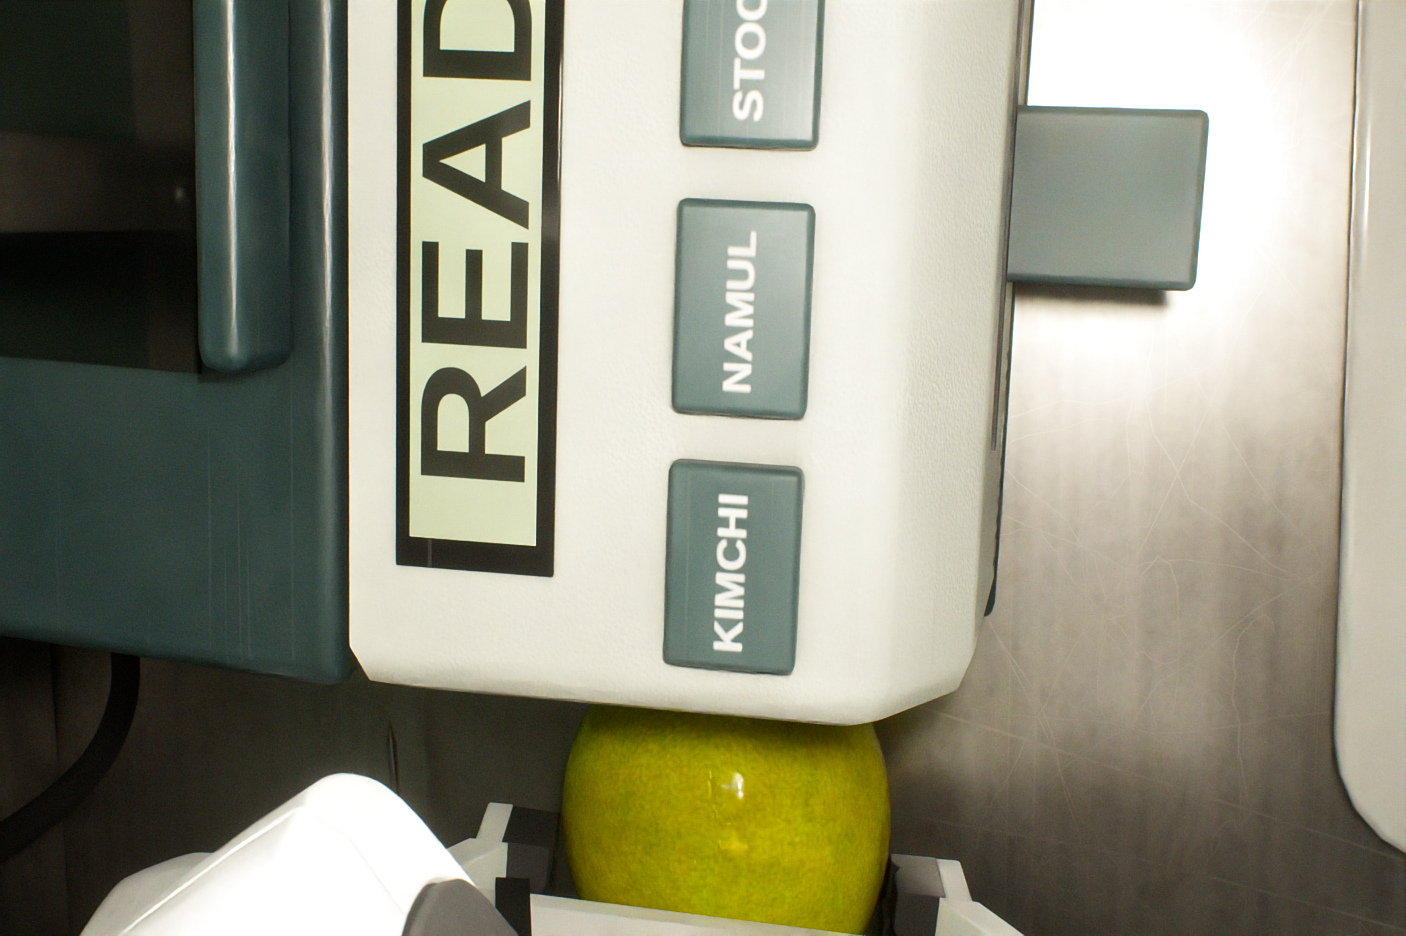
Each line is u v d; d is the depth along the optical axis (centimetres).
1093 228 21.6
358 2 19.0
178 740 34.9
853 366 18.8
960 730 29.3
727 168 18.7
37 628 21.8
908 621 19.8
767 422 19.1
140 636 21.3
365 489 19.9
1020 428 28.2
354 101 19.2
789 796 24.5
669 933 21.9
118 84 20.1
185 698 34.7
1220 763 27.9
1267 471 27.0
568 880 32.4
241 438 20.3
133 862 35.8
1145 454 27.6
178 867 22.0
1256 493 27.1
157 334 20.5
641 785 24.9
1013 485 28.4
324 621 20.4
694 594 19.1
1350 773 25.6
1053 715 28.7
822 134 18.4
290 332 19.6
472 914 11.1
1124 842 28.7
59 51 20.4
